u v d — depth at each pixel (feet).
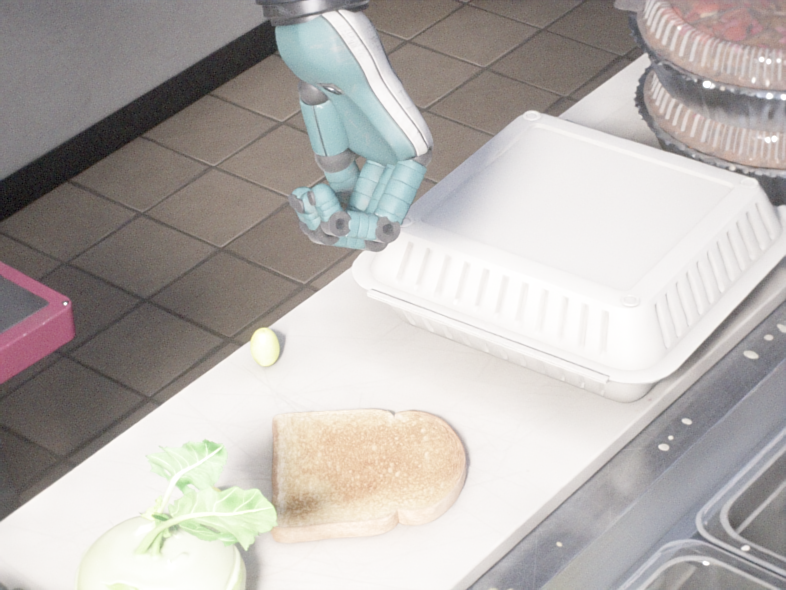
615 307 4.640
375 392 4.852
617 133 5.663
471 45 12.245
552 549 4.496
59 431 9.683
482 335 4.770
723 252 4.856
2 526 4.547
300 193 4.159
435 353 4.955
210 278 10.571
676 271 4.731
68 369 10.038
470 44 12.255
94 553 4.197
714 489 4.888
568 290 4.694
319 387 4.874
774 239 5.001
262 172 11.296
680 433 4.772
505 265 4.772
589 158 5.109
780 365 4.956
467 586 4.405
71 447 9.592
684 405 4.848
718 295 4.833
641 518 4.660
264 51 12.189
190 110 11.814
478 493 4.570
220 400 4.851
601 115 5.736
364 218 4.094
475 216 4.937
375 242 4.165
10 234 10.935
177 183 11.242
